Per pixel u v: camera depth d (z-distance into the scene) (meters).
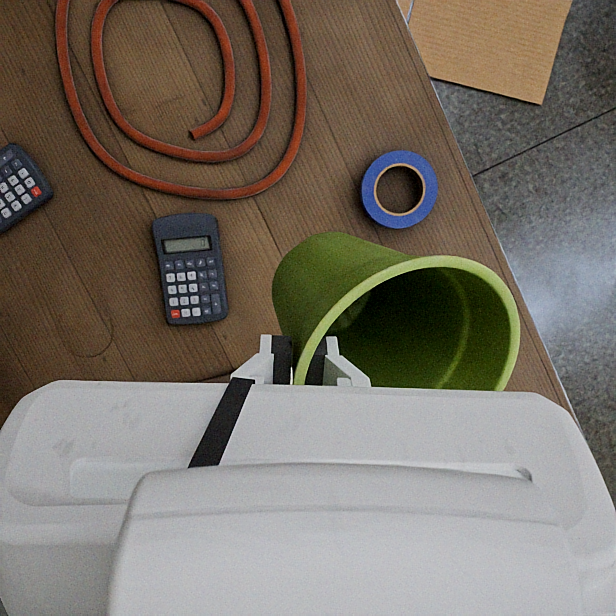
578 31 1.395
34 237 0.589
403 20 0.561
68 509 0.139
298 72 0.557
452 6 1.381
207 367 0.606
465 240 0.587
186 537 0.069
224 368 0.606
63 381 0.196
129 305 0.598
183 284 0.581
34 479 0.154
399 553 0.068
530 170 1.437
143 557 0.067
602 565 0.148
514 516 0.074
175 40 0.564
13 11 0.561
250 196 0.583
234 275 0.593
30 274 0.594
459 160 0.577
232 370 0.606
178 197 0.583
